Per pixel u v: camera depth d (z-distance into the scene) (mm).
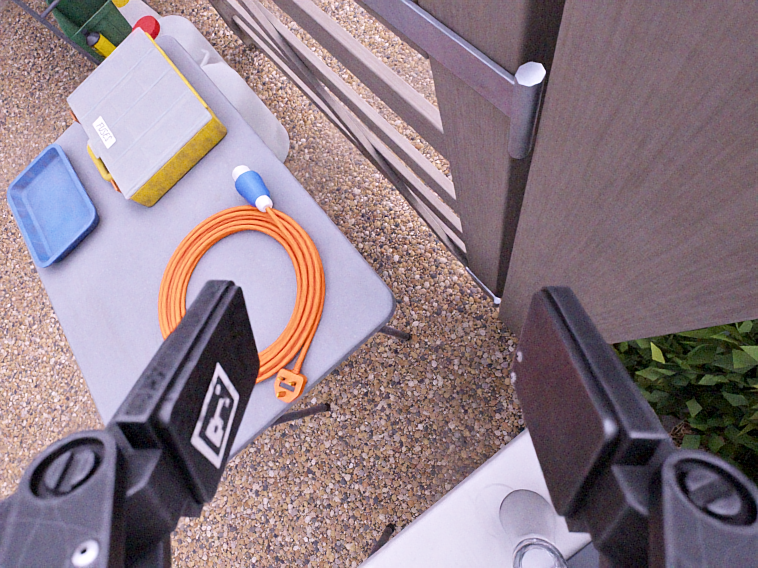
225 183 800
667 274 263
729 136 154
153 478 62
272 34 1016
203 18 2027
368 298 660
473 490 554
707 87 146
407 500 1264
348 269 682
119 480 56
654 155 193
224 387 83
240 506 1420
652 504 55
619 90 182
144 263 816
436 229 1175
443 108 413
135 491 59
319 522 1326
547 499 527
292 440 1415
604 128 209
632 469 61
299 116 1717
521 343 97
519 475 542
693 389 693
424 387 1323
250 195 704
